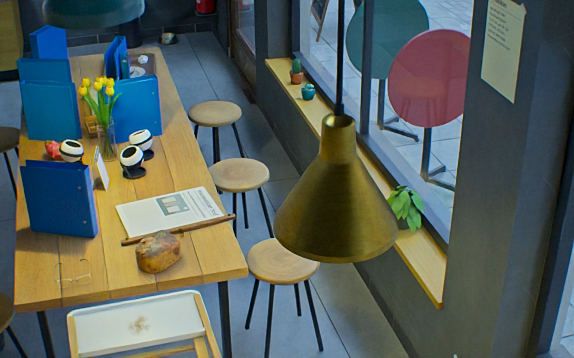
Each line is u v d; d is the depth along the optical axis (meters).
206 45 7.054
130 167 3.394
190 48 6.992
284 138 5.209
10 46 6.228
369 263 3.873
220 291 3.053
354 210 1.391
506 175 2.447
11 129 4.547
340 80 1.344
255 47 5.675
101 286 2.759
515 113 2.340
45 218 3.023
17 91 6.215
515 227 2.453
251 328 3.701
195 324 2.610
